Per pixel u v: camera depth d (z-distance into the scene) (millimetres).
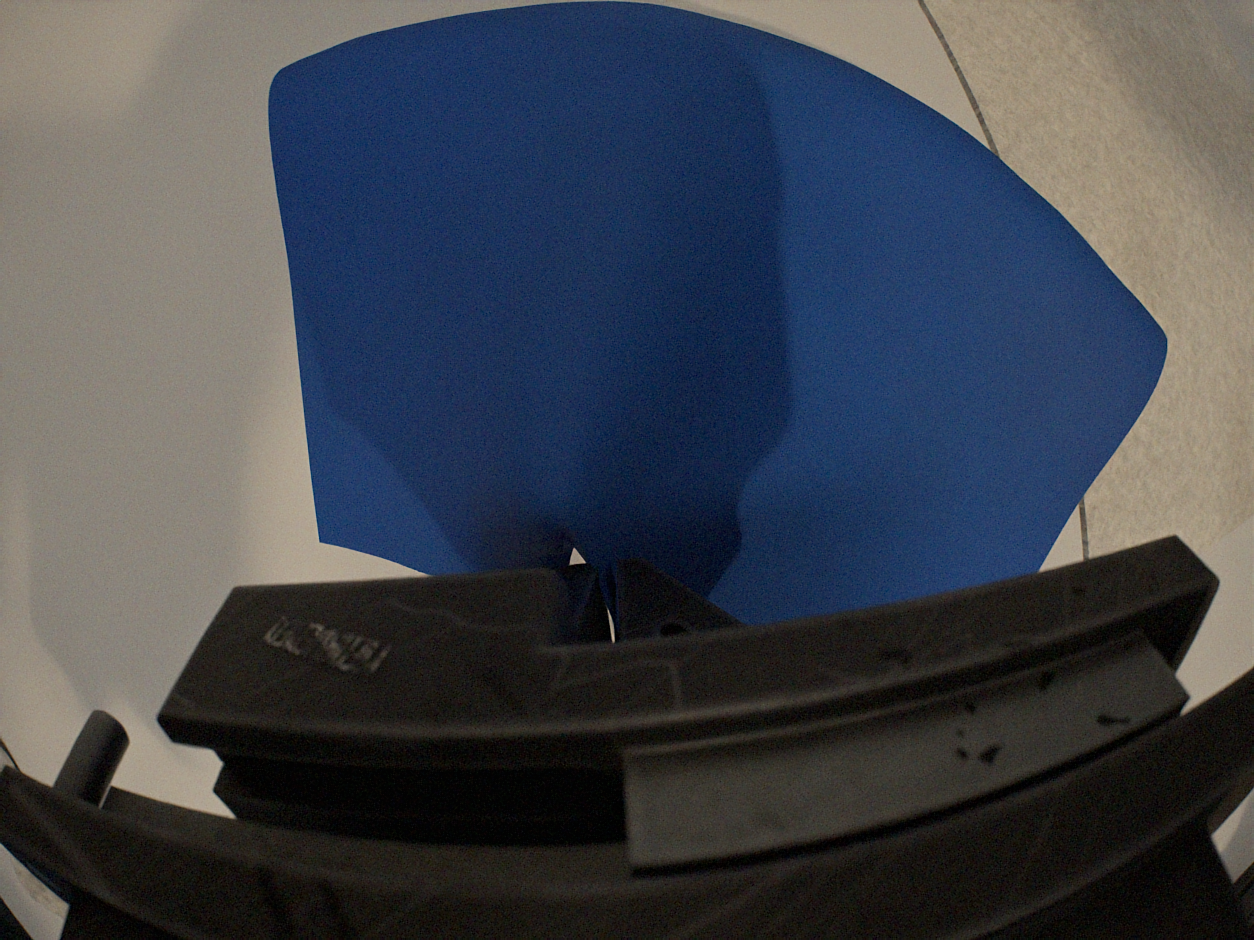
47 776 197
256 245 165
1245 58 139
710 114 112
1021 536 169
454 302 120
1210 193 152
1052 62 150
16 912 241
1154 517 169
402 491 143
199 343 169
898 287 139
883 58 156
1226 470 167
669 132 107
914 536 158
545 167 107
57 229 162
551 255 101
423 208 130
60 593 181
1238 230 154
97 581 180
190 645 182
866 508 149
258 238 165
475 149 119
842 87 126
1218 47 138
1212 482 167
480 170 118
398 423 141
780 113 121
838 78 126
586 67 112
